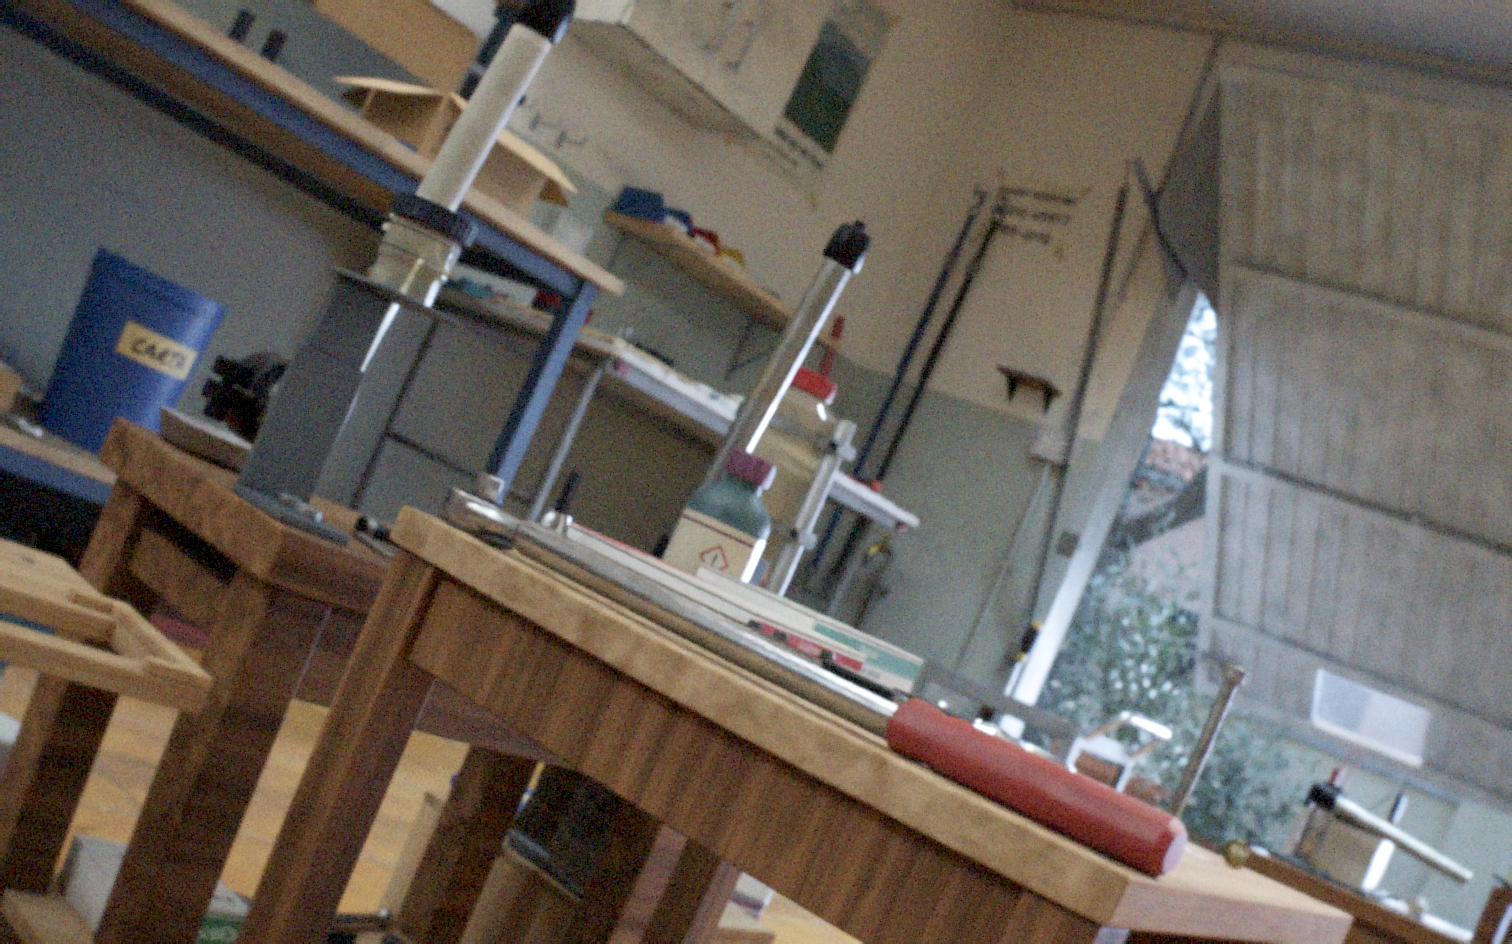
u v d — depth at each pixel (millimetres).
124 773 1628
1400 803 2200
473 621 658
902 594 4162
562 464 3741
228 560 913
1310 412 4054
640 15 3170
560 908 1202
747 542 1035
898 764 505
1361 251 3710
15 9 2375
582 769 596
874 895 505
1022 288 4242
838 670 558
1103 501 3930
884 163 4326
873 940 499
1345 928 697
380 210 3052
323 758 680
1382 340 3778
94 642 878
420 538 680
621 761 586
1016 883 476
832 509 4388
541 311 3033
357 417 3252
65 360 2244
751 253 4025
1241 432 4259
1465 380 3639
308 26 2883
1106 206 4160
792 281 4177
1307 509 4199
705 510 1034
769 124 3556
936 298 4356
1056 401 4067
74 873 906
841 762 518
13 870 869
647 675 579
